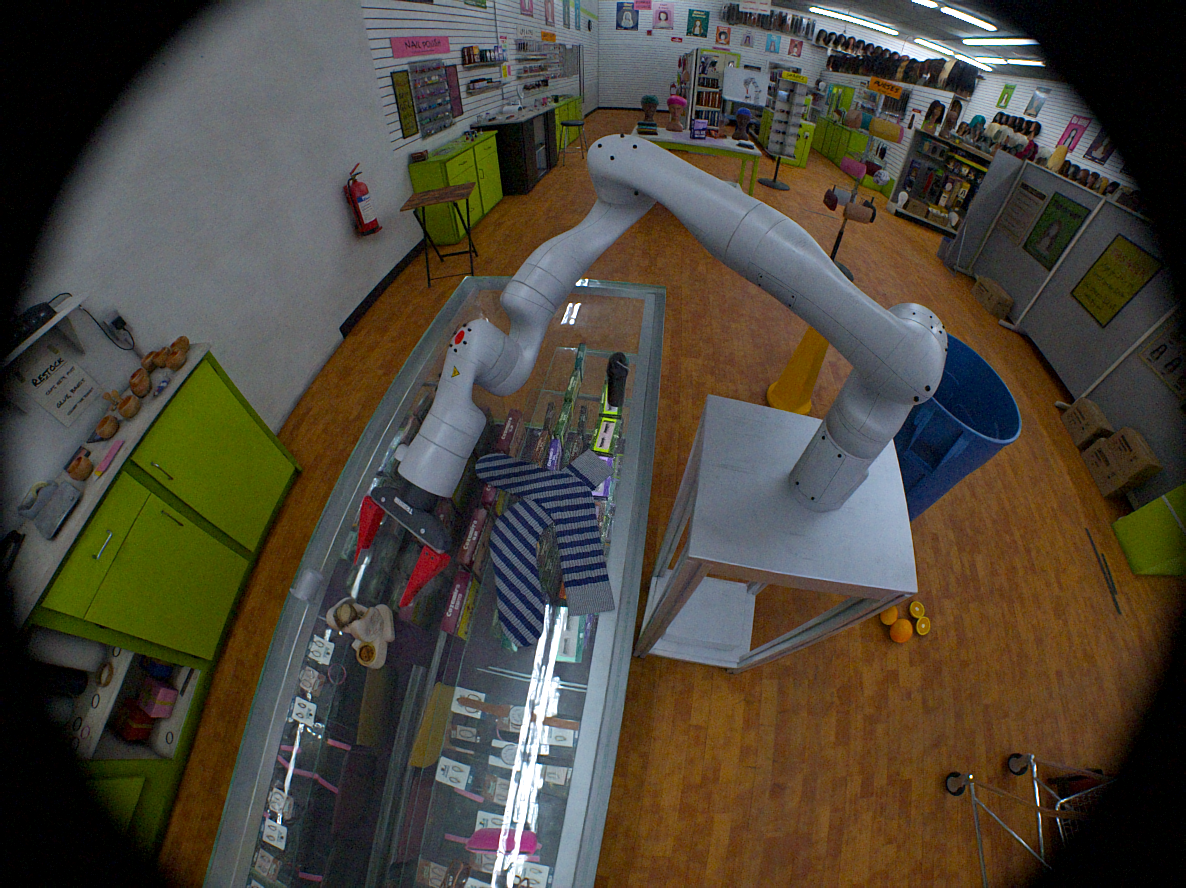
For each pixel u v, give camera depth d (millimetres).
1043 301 2355
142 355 981
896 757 1028
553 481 632
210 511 1167
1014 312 2781
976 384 1228
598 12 6479
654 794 1056
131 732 782
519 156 3514
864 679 1229
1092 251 1715
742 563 522
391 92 1987
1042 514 1584
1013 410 1027
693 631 1158
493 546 574
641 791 1064
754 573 536
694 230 409
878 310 318
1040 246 2268
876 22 4637
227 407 1217
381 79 1832
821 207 4128
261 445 1443
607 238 482
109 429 770
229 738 1010
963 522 1594
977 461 1024
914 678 1199
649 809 1025
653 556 1565
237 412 1276
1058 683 1036
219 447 1198
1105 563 1342
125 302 864
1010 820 765
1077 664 1061
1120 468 1495
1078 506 1596
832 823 924
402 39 1805
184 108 798
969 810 834
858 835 879
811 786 1020
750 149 2811
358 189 1956
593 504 614
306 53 1206
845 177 5601
